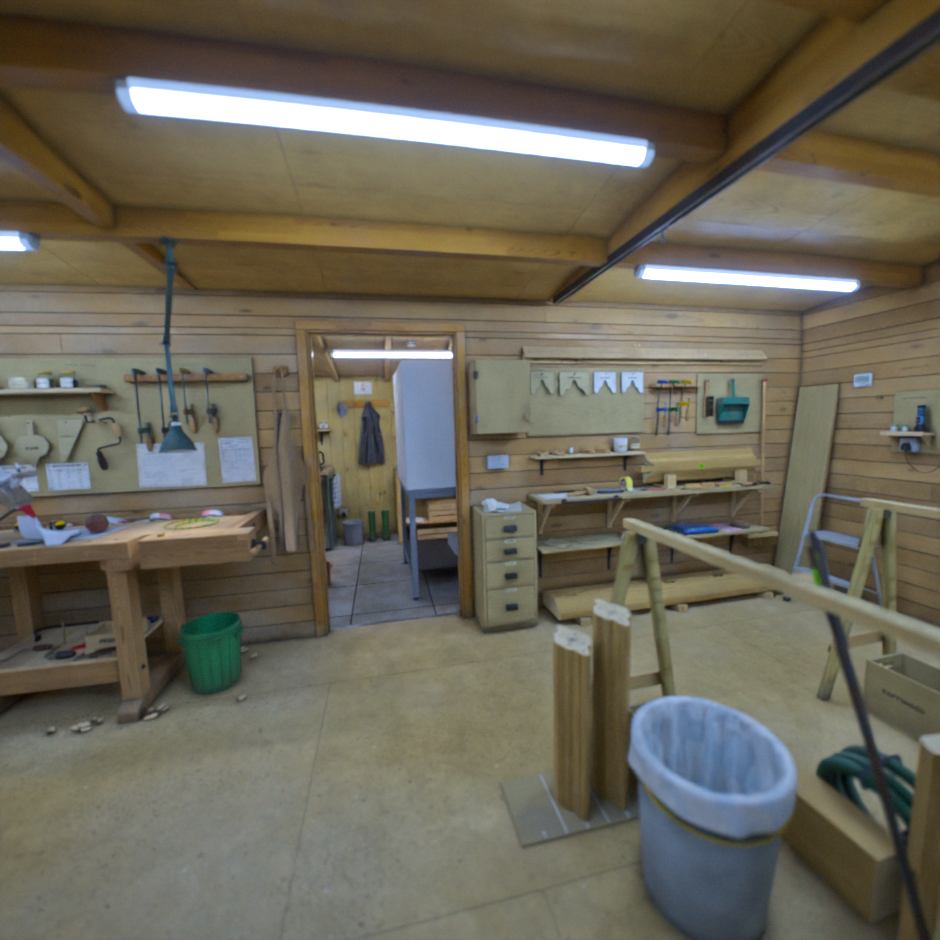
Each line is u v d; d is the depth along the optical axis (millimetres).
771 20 1056
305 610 2720
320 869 1273
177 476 2474
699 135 1343
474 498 2898
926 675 1827
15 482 1844
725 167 1377
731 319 3213
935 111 1363
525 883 1219
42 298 2269
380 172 1558
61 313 2294
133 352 2387
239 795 1545
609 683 1432
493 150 1476
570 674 1389
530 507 2790
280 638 2702
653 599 1665
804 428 3321
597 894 1182
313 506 2660
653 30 1074
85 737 1855
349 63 1107
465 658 2442
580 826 1383
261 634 2674
